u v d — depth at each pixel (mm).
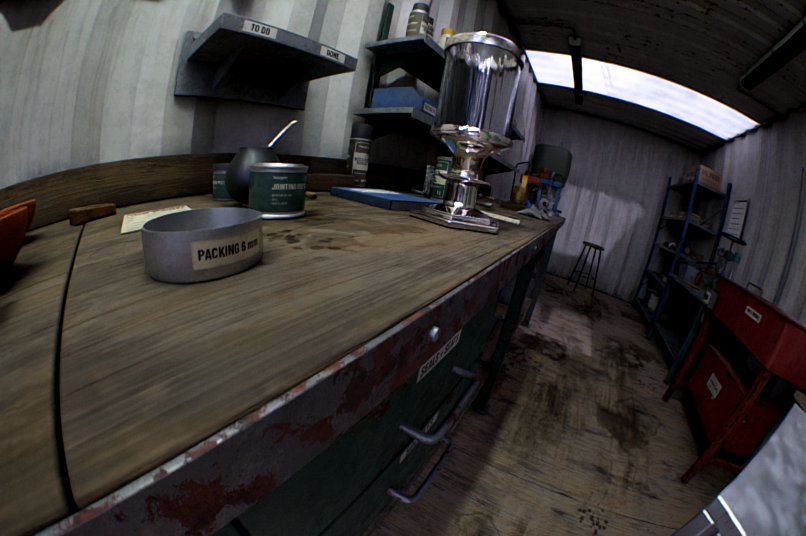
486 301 271
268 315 118
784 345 465
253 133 575
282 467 85
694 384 1172
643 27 878
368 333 120
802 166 489
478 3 1066
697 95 1232
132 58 243
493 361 1195
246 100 495
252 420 70
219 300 121
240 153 329
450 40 317
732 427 651
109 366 63
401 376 151
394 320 134
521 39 1684
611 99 2242
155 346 81
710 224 1849
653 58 1146
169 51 292
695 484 782
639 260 3145
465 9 1053
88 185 263
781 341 477
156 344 82
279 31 332
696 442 1046
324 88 699
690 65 932
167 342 85
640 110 2124
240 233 146
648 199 2878
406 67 842
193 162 445
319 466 180
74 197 244
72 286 95
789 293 706
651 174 2751
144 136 352
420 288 173
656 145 2578
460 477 947
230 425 66
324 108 736
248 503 73
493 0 1184
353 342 112
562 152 2906
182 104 381
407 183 1152
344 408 111
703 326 1202
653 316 2360
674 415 1290
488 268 246
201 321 103
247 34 292
